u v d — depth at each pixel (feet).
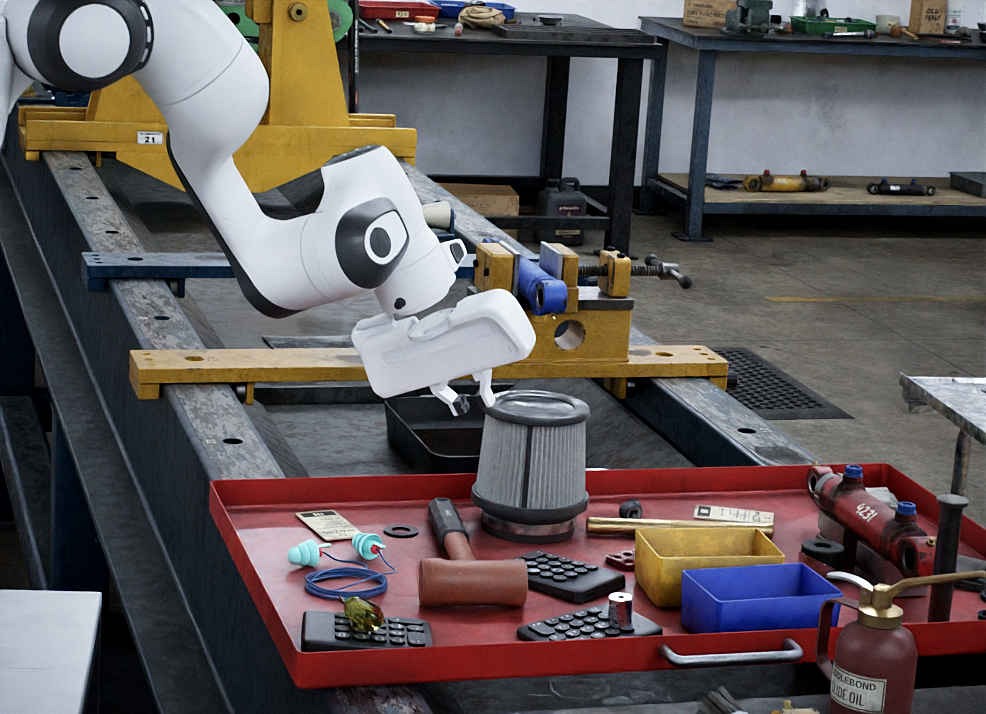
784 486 9.631
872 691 7.062
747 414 10.879
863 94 35.228
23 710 6.876
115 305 12.500
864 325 27.588
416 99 33.189
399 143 17.707
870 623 7.086
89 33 6.681
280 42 17.345
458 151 33.571
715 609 7.705
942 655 8.419
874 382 24.841
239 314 14.341
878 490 9.539
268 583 8.152
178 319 12.009
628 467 11.107
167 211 17.528
